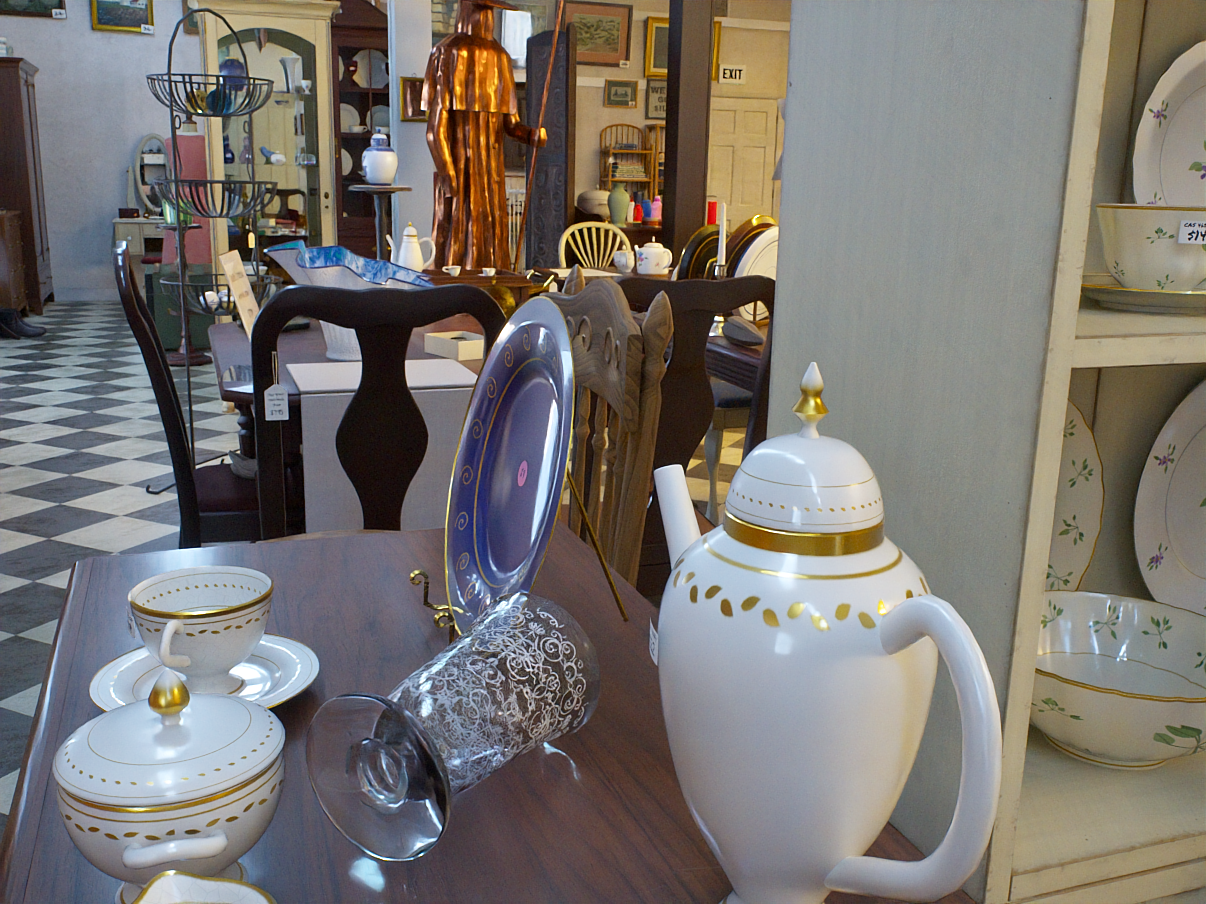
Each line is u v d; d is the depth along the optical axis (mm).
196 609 773
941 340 686
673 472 571
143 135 10343
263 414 1860
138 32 10110
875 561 464
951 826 424
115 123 10246
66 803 504
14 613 3198
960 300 667
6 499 4275
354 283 2720
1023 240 614
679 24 6261
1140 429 1017
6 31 9807
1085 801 768
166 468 4762
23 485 4464
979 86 640
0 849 602
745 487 472
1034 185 604
